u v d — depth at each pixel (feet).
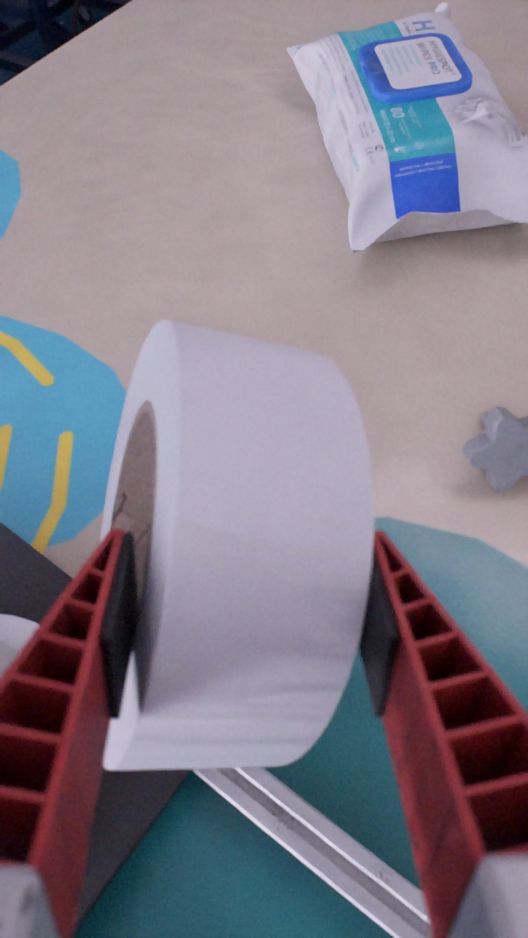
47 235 1.756
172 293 1.576
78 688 0.335
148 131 1.980
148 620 0.426
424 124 1.420
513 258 1.514
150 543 0.462
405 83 1.482
